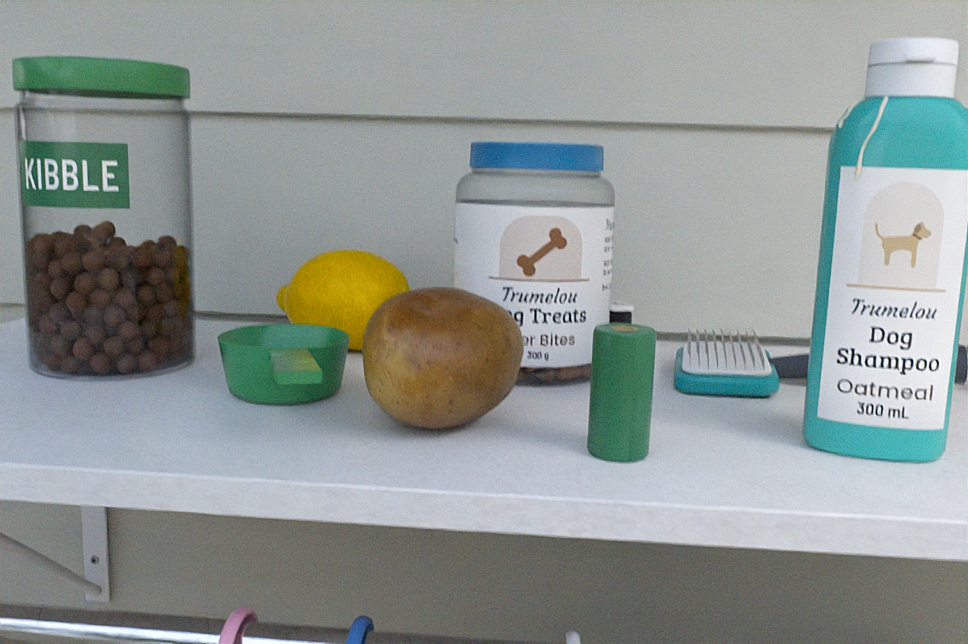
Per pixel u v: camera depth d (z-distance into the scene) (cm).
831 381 44.8
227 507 40.0
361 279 62.5
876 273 43.1
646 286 73.4
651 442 46.5
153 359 56.6
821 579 76.9
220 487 39.8
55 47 74.5
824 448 45.5
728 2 69.5
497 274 56.0
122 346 55.4
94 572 81.1
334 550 80.4
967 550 37.3
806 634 77.5
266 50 73.0
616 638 79.0
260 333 56.3
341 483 39.4
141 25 73.7
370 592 80.5
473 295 47.7
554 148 55.1
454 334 44.1
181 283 59.5
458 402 44.3
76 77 51.9
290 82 73.1
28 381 54.8
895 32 68.7
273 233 75.6
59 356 55.8
